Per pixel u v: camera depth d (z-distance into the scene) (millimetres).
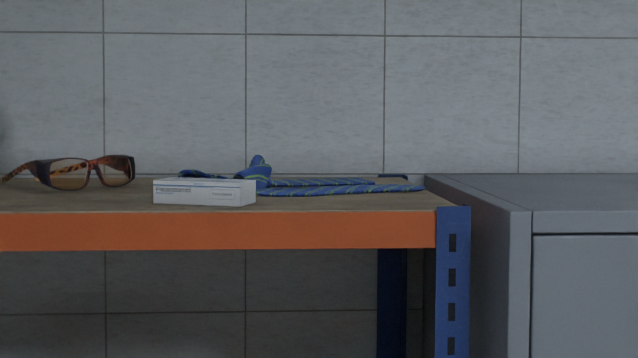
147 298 1737
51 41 1695
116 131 1714
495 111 1767
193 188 1341
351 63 1740
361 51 1740
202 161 1730
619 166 1793
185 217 1285
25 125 1701
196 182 1340
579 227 1275
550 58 1769
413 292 1776
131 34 1706
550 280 1276
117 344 1738
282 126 1737
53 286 1723
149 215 1281
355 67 1741
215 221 1288
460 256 1316
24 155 1704
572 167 1786
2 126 1698
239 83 1726
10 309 1719
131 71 1710
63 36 1696
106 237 1278
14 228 1268
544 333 1280
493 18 1756
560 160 1783
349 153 1750
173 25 1711
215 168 1733
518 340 1278
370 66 1743
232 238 1292
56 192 1482
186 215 1285
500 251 1307
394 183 1645
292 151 1742
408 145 1758
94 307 1731
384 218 1306
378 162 1756
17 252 1714
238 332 1755
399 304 1771
